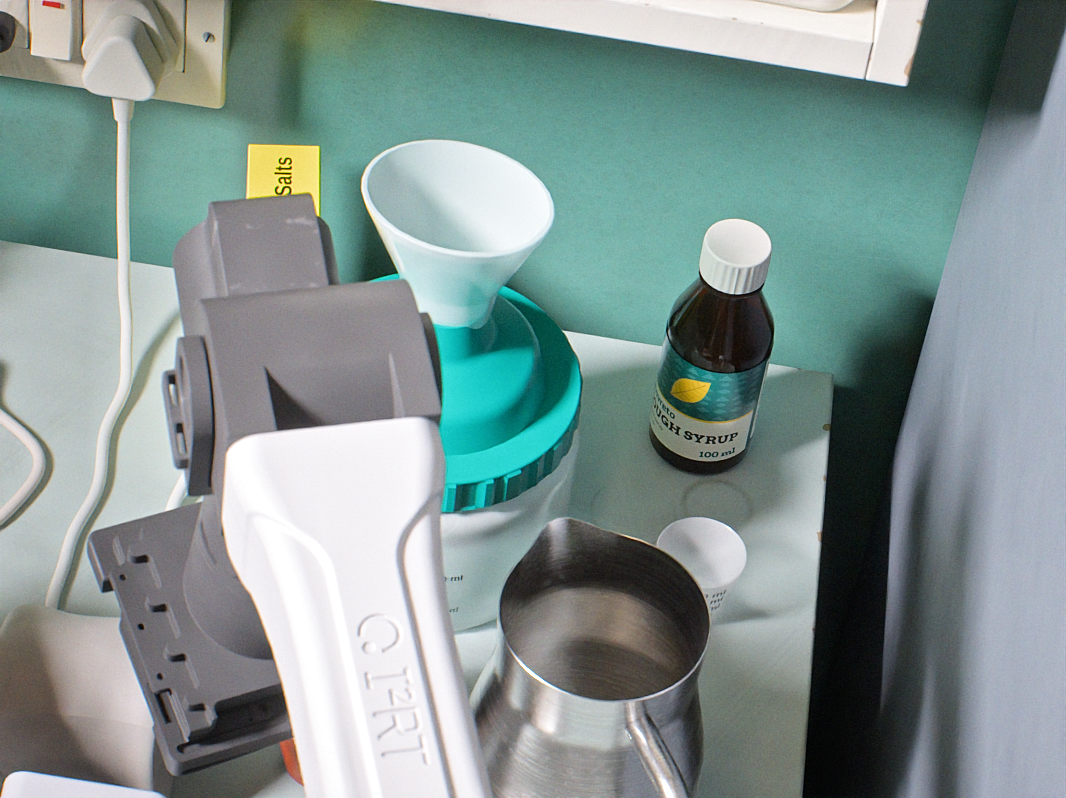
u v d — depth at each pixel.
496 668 1.081
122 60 1.202
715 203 1.331
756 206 1.331
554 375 1.211
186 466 0.903
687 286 1.369
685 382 1.284
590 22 1.019
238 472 0.856
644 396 1.352
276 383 0.874
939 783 1.074
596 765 1.071
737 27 1.018
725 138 1.303
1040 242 1.038
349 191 1.335
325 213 1.345
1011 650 0.959
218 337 0.875
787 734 1.236
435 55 1.274
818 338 1.390
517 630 1.121
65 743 1.104
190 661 1.013
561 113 1.296
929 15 1.247
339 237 1.356
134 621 1.019
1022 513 0.982
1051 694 0.871
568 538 1.102
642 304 1.379
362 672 0.825
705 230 1.343
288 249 0.965
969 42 1.257
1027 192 1.091
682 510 1.309
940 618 1.145
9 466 1.253
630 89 1.284
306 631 0.832
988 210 1.196
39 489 1.248
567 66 1.276
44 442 1.266
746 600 1.281
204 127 1.310
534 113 1.296
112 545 1.040
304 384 0.877
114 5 1.204
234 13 1.261
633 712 1.052
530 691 1.054
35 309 1.318
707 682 1.247
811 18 1.023
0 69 1.245
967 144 1.299
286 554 0.844
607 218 1.340
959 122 1.290
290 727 1.032
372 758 0.811
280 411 0.876
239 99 1.297
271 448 0.859
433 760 0.815
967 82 1.273
